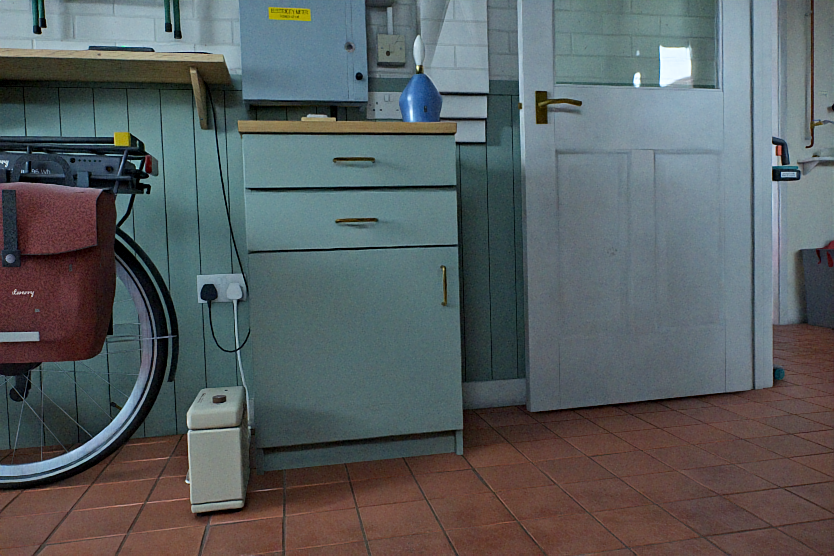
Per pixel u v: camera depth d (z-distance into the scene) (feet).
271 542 3.995
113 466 5.497
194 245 6.338
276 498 4.690
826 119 12.546
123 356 6.246
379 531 4.102
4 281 4.184
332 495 4.714
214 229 6.371
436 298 5.349
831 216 12.665
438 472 5.135
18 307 4.236
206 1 6.270
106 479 5.188
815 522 4.039
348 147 5.146
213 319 6.405
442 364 5.384
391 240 5.250
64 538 4.142
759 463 5.095
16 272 4.191
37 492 4.953
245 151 4.983
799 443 5.542
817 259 12.013
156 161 5.206
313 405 5.175
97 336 4.473
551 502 4.468
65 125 6.053
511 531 4.045
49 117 6.021
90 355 4.460
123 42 6.131
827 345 10.159
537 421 6.476
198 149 6.308
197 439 4.342
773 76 12.374
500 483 4.844
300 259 5.105
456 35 6.550
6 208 4.088
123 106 6.150
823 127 12.540
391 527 4.154
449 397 5.409
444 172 5.318
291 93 6.020
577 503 4.456
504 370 7.066
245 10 5.903
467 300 6.944
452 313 5.383
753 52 7.277
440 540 3.954
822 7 12.420
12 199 4.091
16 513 4.565
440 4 6.503
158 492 4.876
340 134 5.130
